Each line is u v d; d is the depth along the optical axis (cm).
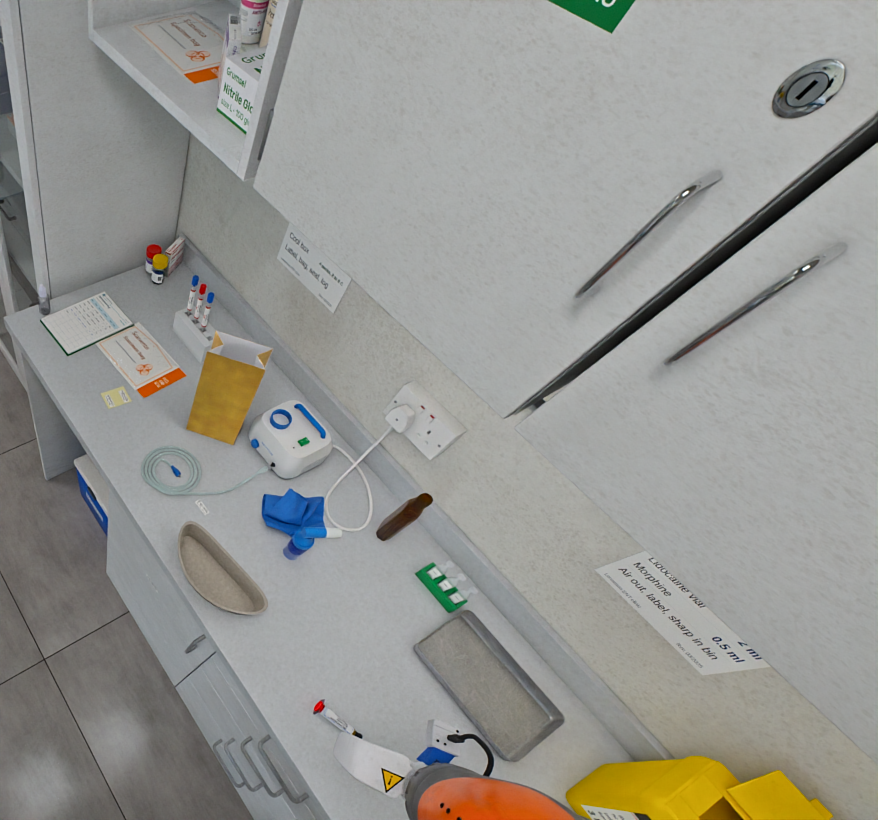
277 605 103.9
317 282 110.1
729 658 74.5
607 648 90.3
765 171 33.8
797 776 73.9
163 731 176.1
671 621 79.0
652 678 85.7
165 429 122.0
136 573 145.4
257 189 73.1
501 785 48.8
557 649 97.0
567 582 91.3
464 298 54.6
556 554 90.7
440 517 107.5
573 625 94.0
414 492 110.6
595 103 39.3
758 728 75.5
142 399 125.7
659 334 42.1
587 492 52.5
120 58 86.7
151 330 135.9
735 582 45.1
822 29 29.8
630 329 49.1
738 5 31.9
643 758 91.6
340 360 114.7
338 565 108.2
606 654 90.9
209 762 172.4
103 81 103.8
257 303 130.6
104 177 121.4
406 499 113.5
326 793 89.3
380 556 109.5
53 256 132.2
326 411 123.4
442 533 108.9
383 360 104.5
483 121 46.1
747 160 34.2
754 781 73.1
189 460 118.4
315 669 98.5
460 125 47.8
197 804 166.8
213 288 140.9
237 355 105.4
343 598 105.0
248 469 117.9
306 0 55.0
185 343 133.4
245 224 121.6
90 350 132.0
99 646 188.0
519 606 100.2
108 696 180.5
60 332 133.3
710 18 33.0
